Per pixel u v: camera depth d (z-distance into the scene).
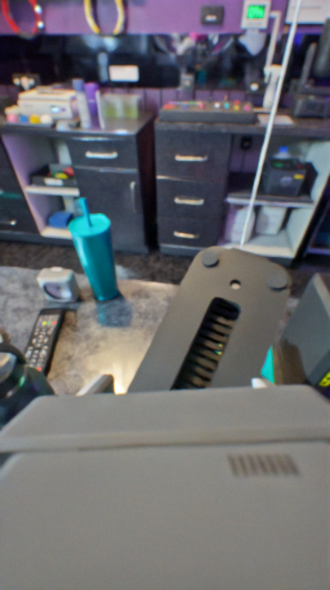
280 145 1.787
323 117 1.444
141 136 1.517
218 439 0.062
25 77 1.729
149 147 1.727
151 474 0.054
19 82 1.737
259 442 0.061
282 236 2.003
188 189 1.597
